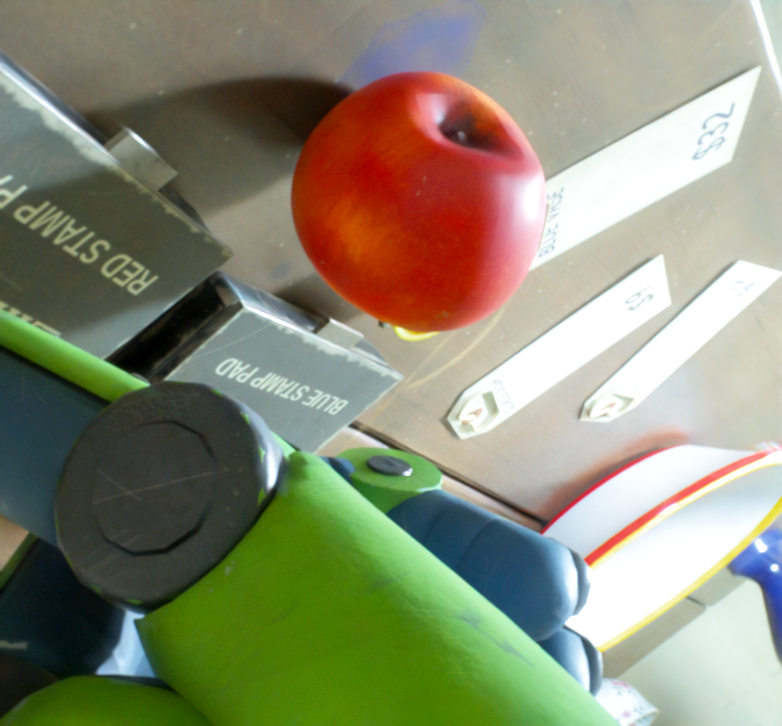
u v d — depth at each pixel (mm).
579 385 686
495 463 706
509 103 454
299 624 120
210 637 122
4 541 494
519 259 378
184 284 396
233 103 379
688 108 522
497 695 116
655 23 466
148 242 371
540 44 438
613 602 932
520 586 177
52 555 152
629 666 1330
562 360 646
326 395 498
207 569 129
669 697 1572
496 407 643
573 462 773
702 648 1571
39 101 311
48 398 143
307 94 392
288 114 395
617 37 460
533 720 115
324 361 477
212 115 378
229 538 129
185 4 341
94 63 339
